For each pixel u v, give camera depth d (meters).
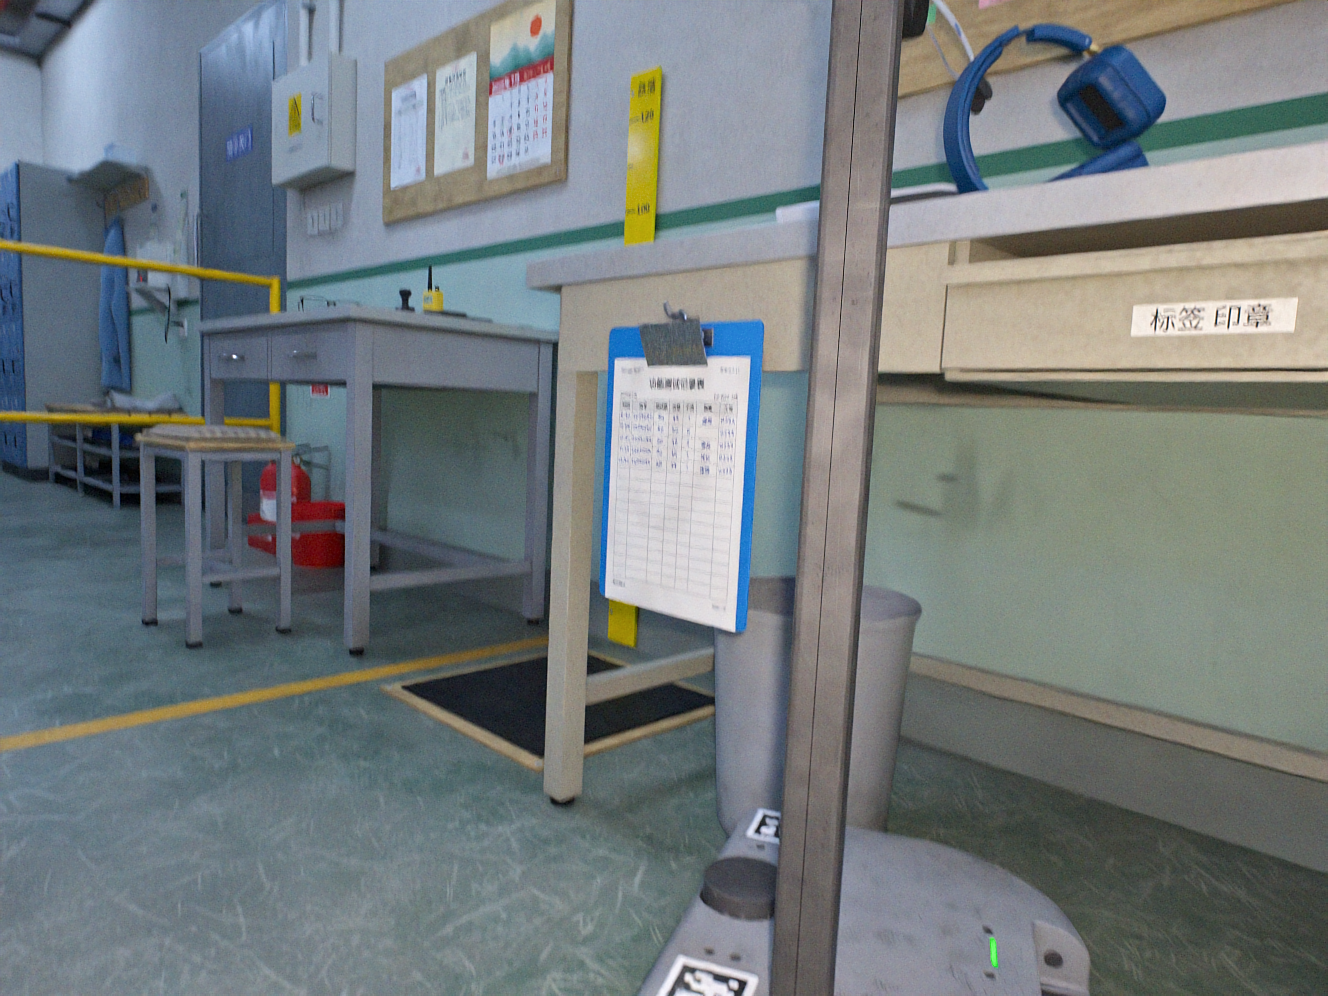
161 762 1.302
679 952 0.640
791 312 0.865
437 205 2.546
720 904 0.695
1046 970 0.702
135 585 2.473
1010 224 0.703
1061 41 0.823
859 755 1.075
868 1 0.489
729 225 1.791
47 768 1.264
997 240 0.743
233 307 3.760
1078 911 1.012
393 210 2.727
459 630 2.144
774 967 0.555
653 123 1.911
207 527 2.489
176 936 0.888
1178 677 1.242
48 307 4.961
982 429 1.431
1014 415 1.393
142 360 4.717
